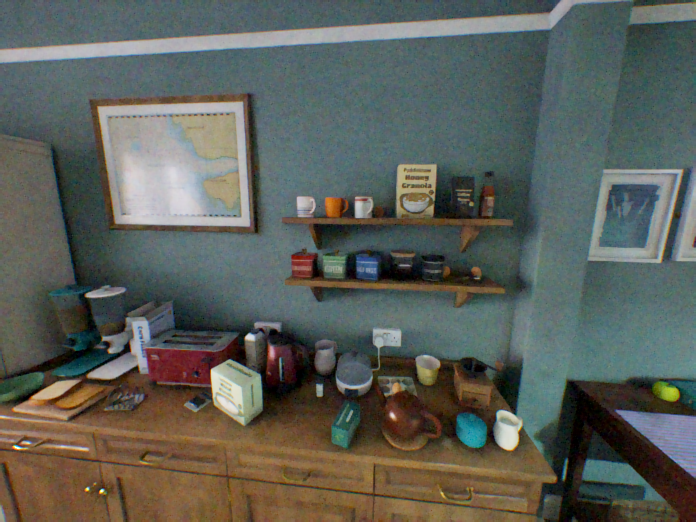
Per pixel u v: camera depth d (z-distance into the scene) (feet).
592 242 3.633
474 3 3.314
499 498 2.645
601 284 3.756
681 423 3.149
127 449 3.058
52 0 3.873
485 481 2.619
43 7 3.905
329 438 2.834
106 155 4.179
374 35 3.475
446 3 3.347
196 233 4.295
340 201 3.539
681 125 3.310
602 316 3.834
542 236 3.360
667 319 3.745
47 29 3.958
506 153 3.584
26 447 3.045
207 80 3.838
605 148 3.106
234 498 3.010
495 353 4.112
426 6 3.376
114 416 3.113
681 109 3.279
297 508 2.946
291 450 2.716
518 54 3.362
